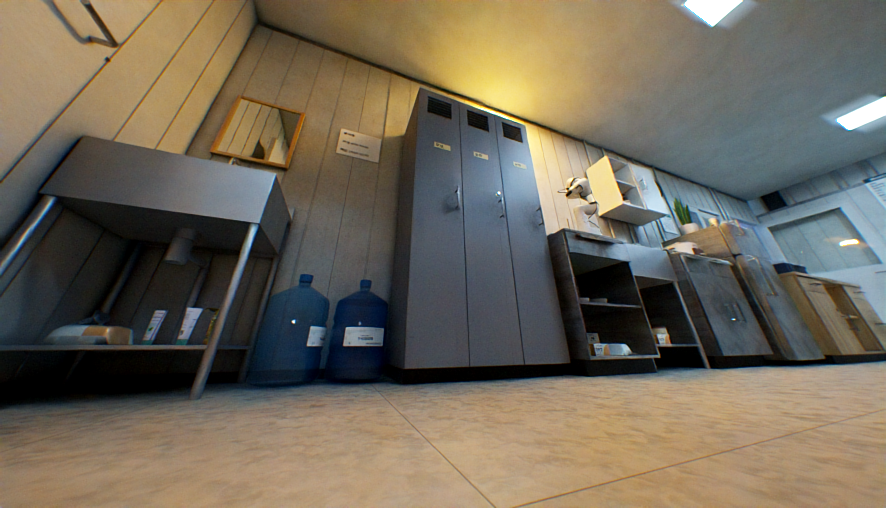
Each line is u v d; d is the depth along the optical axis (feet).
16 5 1.944
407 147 6.068
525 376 4.161
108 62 3.148
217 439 1.377
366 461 1.095
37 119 2.189
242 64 5.935
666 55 7.465
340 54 7.249
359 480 0.936
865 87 8.430
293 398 2.519
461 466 1.042
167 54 3.992
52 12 2.163
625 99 8.781
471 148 5.568
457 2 6.290
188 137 4.748
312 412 1.953
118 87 3.318
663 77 8.073
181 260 3.324
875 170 11.540
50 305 2.943
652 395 2.545
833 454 1.132
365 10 6.427
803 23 6.746
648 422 1.633
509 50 7.312
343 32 6.870
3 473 1.009
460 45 7.183
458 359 3.678
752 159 11.640
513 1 6.279
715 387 3.018
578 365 4.402
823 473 0.964
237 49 5.882
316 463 1.079
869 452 1.151
